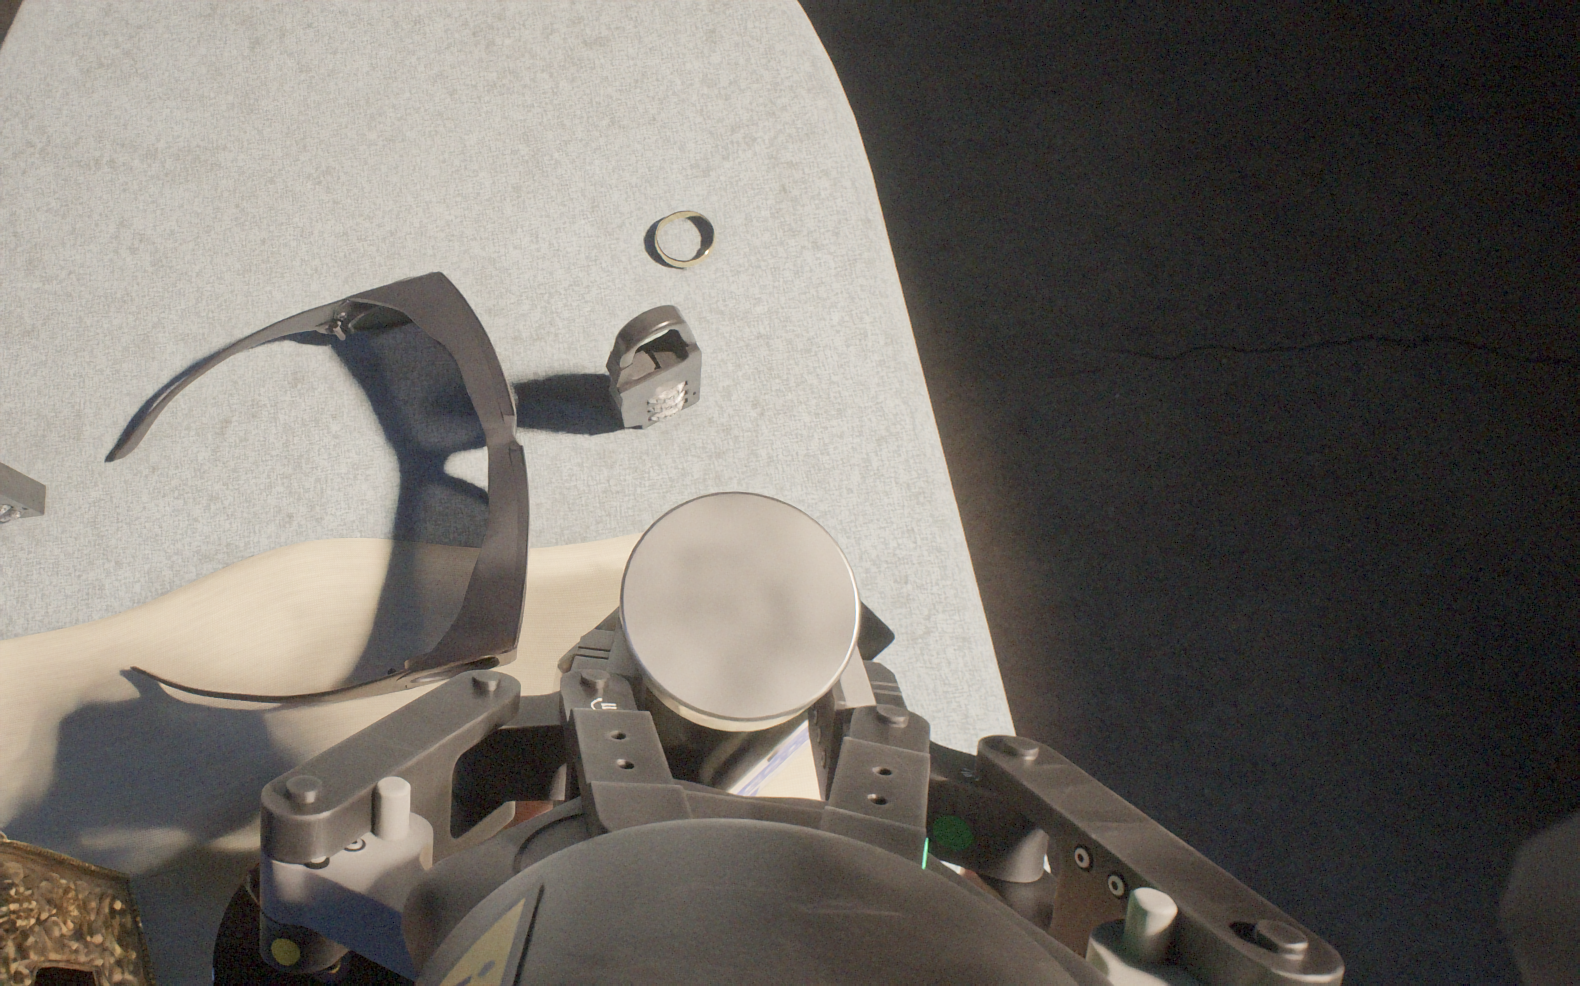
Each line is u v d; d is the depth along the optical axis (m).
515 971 0.099
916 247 1.311
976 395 1.246
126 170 0.478
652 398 0.374
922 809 0.154
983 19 1.383
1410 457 1.143
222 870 0.380
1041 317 1.258
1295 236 1.231
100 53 0.500
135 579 0.420
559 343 0.415
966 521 1.208
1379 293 1.197
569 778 0.181
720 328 0.405
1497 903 1.019
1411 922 1.027
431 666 0.353
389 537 0.405
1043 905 0.176
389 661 0.391
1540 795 1.037
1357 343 1.186
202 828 0.386
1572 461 1.114
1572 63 1.230
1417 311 1.184
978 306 1.276
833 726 0.202
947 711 0.352
